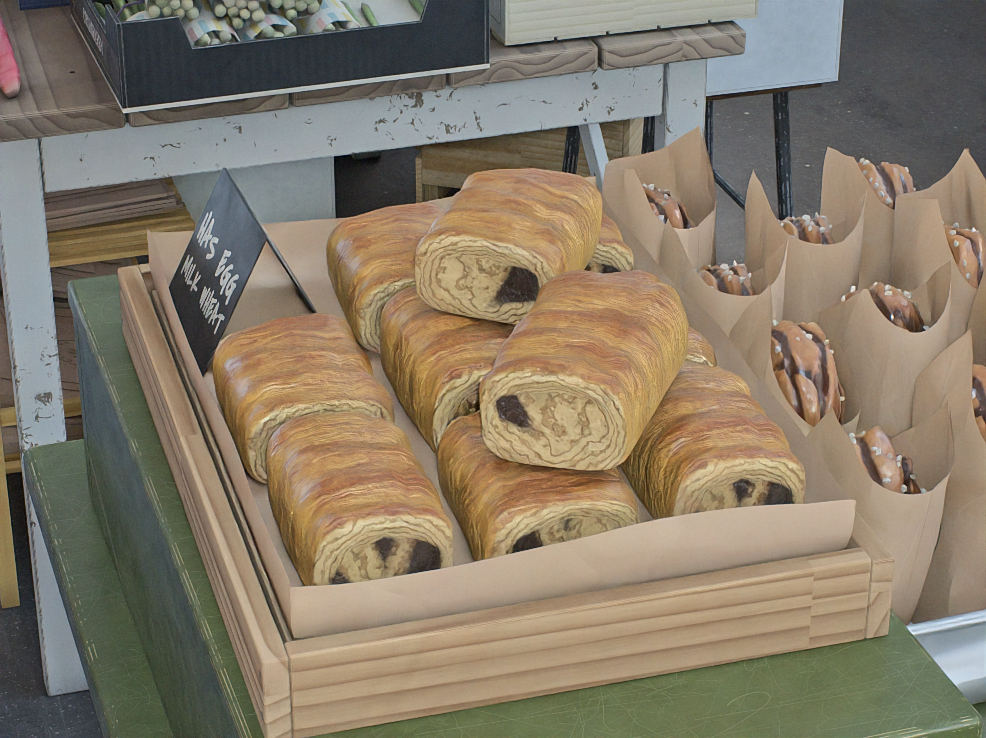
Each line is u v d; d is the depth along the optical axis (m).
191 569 1.198
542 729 1.084
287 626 1.085
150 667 1.376
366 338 1.308
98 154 2.600
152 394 1.311
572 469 1.123
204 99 2.543
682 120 2.800
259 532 1.112
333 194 4.014
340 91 2.620
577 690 1.109
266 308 1.369
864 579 1.128
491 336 1.219
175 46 2.506
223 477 1.210
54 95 2.566
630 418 1.100
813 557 1.125
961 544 1.345
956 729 1.089
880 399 1.422
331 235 1.367
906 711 1.096
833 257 1.490
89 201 2.961
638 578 1.111
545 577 1.095
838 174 1.587
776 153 3.468
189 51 2.514
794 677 1.118
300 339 1.234
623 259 1.332
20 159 2.571
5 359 3.074
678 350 1.162
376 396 1.197
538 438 1.113
